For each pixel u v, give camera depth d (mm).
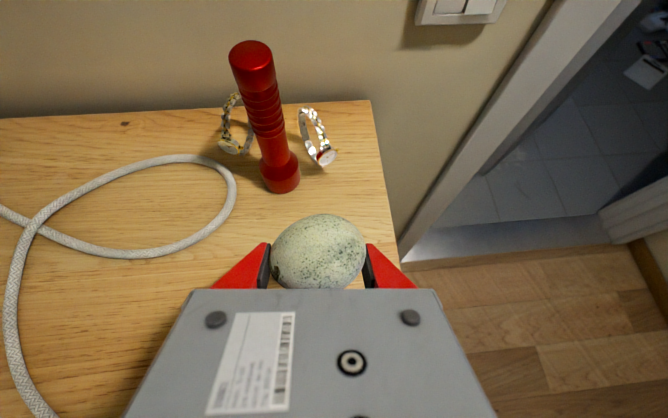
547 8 310
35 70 313
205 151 338
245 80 192
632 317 1185
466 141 494
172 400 72
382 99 402
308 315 99
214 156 336
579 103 1627
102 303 270
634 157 1498
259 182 325
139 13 273
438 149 523
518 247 1280
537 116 1036
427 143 504
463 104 427
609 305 1200
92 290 274
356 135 355
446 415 72
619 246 1303
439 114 441
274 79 203
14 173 318
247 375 78
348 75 360
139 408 70
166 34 293
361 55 337
